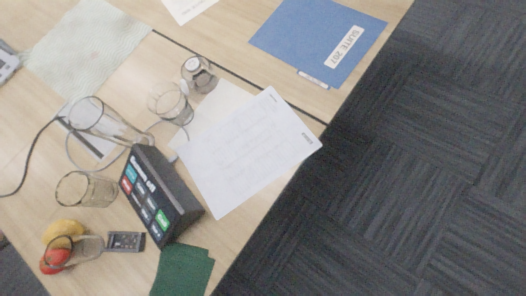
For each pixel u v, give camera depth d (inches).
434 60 52.68
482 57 51.05
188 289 19.27
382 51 55.57
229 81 25.09
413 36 55.38
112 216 22.61
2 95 30.28
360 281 42.26
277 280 44.57
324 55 23.92
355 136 50.46
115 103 26.87
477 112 47.76
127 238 21.22
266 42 25.68
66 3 33.92
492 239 41.03
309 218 46.98
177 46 27.93
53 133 27.03
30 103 29.08
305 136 21.73
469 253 40.93
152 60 27.92
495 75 49.43
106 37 30.35
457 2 56.11
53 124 27.45
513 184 42.99
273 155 21.70
